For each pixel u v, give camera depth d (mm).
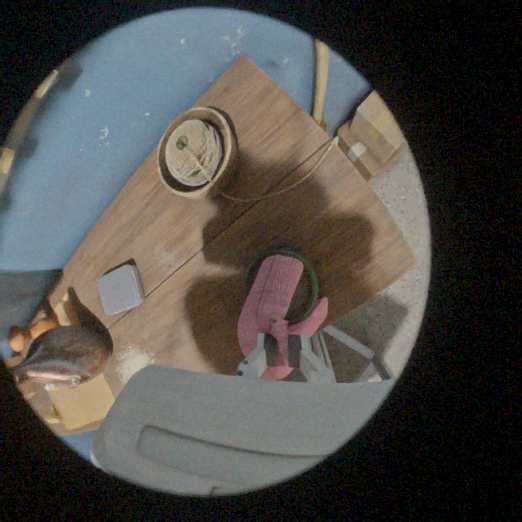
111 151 309
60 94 196
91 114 242
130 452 84
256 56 300
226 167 245
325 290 242
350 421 76
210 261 307
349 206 228
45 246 387
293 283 166
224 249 298
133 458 80
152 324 357
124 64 213
